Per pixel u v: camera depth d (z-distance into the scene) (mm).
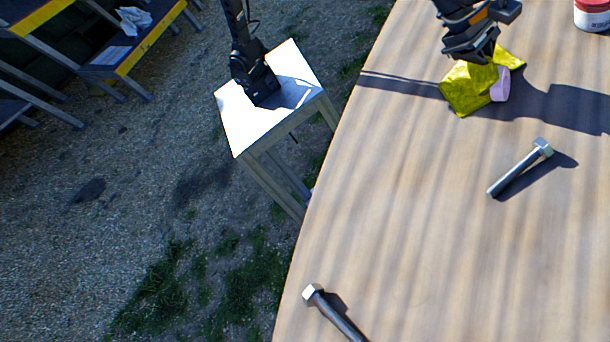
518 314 688
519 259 728
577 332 673
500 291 705
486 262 727
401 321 685
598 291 701
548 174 798
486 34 763
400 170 812
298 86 1090
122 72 2073
